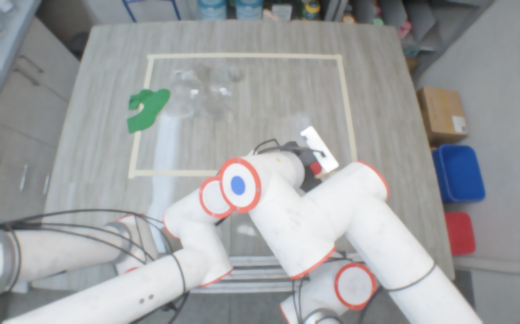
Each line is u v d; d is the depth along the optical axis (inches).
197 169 35.16
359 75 40.74
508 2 40.03
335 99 39.15
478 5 43.79
